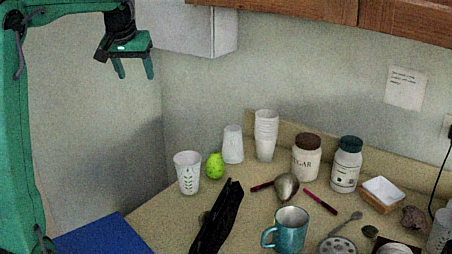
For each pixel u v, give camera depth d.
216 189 1.026
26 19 0.370
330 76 1.064
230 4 0.800
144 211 0.928
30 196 0.416
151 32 1.228
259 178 1.078
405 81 0.923
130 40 0.738
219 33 1.115
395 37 0.897
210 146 1.488
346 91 1.050
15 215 0.382
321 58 1.059
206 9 1.053
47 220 1.169
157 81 1.514
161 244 0.820
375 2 0.571
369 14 0.624
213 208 0.863
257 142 1.128
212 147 1.483
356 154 0.950
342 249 0.771
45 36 1.006
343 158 0.962
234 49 1.211
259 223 0.897
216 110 1.393
